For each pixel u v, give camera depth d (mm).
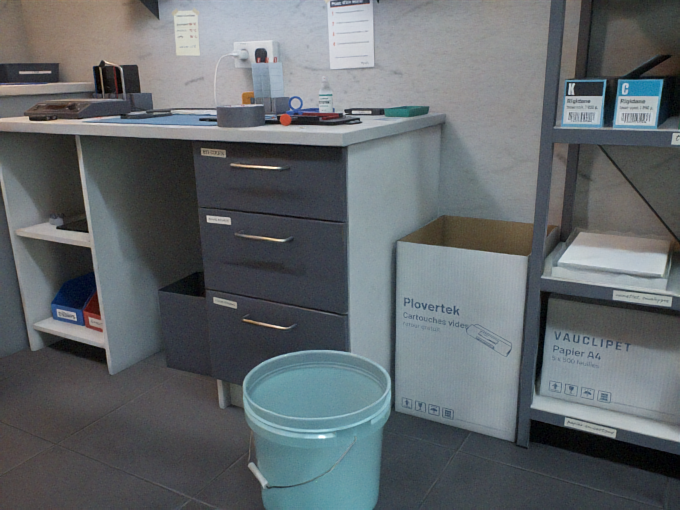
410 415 1721
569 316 1483
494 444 1581
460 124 1788
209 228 1589
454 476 1461
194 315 1916
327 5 1886
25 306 2125
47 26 2504
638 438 1415
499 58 1687
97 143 1820
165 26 2213
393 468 1495
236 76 2122
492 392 1577
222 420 1718
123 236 1950
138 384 1927
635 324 1417
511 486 1422
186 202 2170
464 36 1716
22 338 2184
